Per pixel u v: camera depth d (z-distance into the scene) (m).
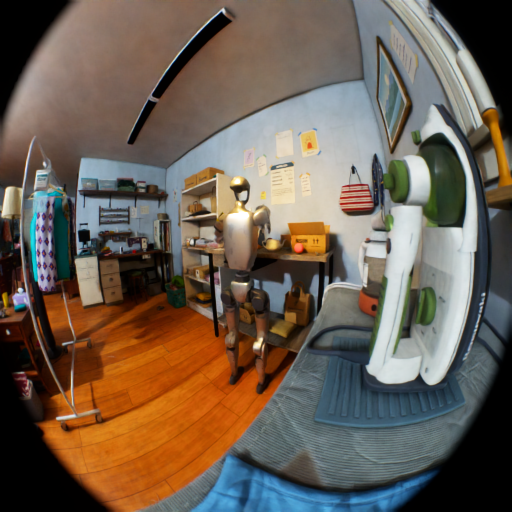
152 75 0.996
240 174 2.099
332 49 0.834
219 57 1.021
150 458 0.299
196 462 0.382
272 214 1.848
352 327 0.231
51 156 1.001
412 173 0.091
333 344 0.203
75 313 1.314
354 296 0.359
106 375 0.723
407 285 0.104
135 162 2.760
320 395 0.127
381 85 0.631
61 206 0.622
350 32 0.590
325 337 0.230
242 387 0.995
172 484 0.202
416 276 0.534
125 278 2.207
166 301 2.511
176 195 3.156
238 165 2.113
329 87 1.304
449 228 0.065
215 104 1.702
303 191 1.614
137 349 1.212
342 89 1.222
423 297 0.097
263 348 0.934
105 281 1.889
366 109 1.112
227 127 2.215
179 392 0.868
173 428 0.562
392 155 0.850
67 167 1.633
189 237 2.442
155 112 1.564
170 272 3.412
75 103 0.664
